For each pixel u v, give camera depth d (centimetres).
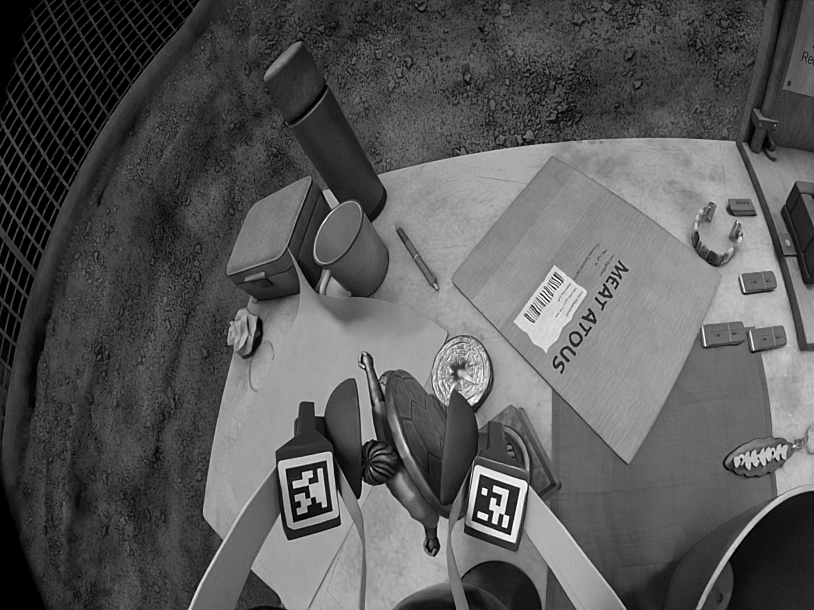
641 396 28.5
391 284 43.5
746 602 15.1
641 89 81.2
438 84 94.4
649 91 81.4
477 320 37.6
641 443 27.1
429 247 44.4
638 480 25.7
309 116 34.5
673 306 31.2
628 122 87.0
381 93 101.2
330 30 88.0
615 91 83.2
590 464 27.7
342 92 102.2
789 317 26.2
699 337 29.3
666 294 32.0
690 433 25.8
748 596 15.3
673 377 28.2
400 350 38.5
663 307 31.5
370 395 13.3
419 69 93.8
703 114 80.4
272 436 38.2
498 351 35.3
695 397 27.0
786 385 23.7
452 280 40.4
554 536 7.5
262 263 41.5
